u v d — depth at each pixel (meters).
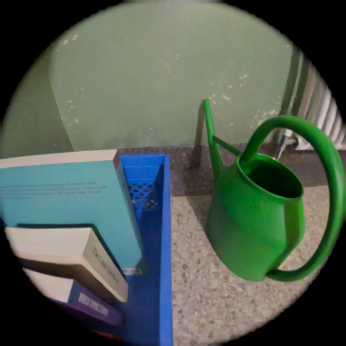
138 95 0.455
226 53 0.397
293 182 0.245
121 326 0.213
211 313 0.247
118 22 0.337
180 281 0.296
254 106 0.490
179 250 0.351
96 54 0.379
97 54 0.380
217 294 0.273
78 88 0.427
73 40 0.348
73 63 0.385
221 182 0.301
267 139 0.566
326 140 0.144
